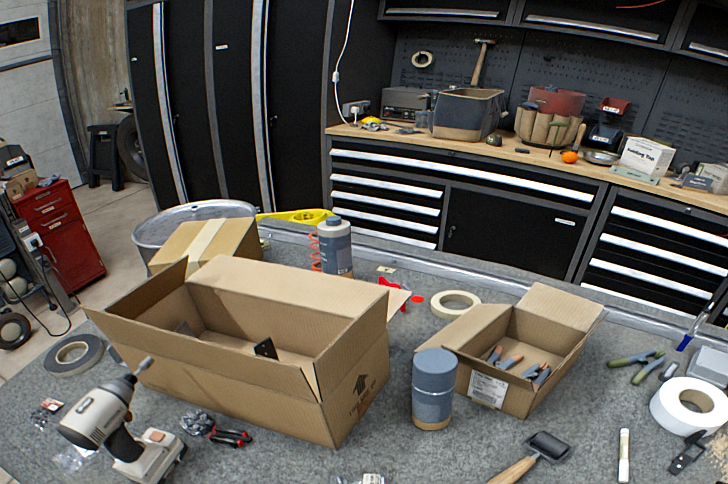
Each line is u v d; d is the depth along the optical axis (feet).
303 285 2.597
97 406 1.548
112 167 9.111
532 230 6.660
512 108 6.420
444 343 2.783
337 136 5.997
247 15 4.170
